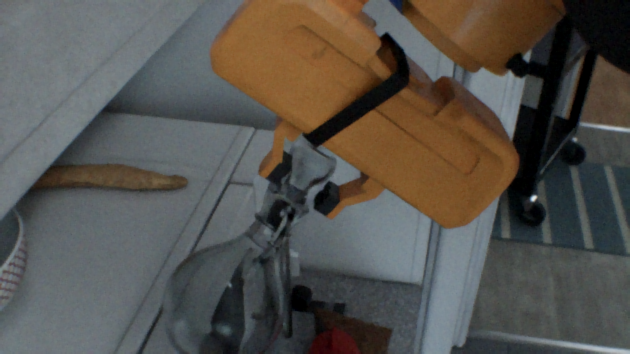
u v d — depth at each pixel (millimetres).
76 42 438
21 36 376
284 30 334
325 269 951
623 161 2781
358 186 413
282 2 325
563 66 1988
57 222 621
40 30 394
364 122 366
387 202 847
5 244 558
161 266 573
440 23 309
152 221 623
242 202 651
